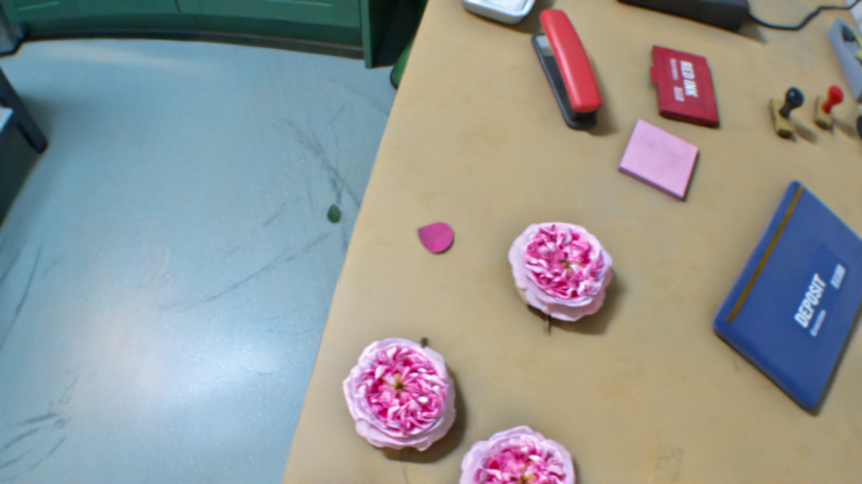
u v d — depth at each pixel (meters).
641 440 0.577
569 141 0.688
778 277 0.613
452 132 0.687
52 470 1.256
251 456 1.289
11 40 1.623
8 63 1.686
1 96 1.269
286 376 1.349
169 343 1.367
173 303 1.399
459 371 0.596
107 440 1.287
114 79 1.631
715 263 0.642
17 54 1.699
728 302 0.604
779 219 0.638
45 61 1.674
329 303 1.407
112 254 1.439
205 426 1.307
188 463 1.279
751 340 0.588
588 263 0.598
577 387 0.593
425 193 0.660
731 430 0.580
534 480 0.525
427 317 0.614
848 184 0.690
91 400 1.316
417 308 0.617
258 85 1.615
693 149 0.680
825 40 0.791
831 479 0.562
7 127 1.338
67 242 1.449
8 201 1.492
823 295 0.607
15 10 1.490
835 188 0.685
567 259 0.597
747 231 0.657
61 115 1.590
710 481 0.563
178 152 1.539
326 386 0.589
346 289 0.622
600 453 0.572
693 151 0.679
